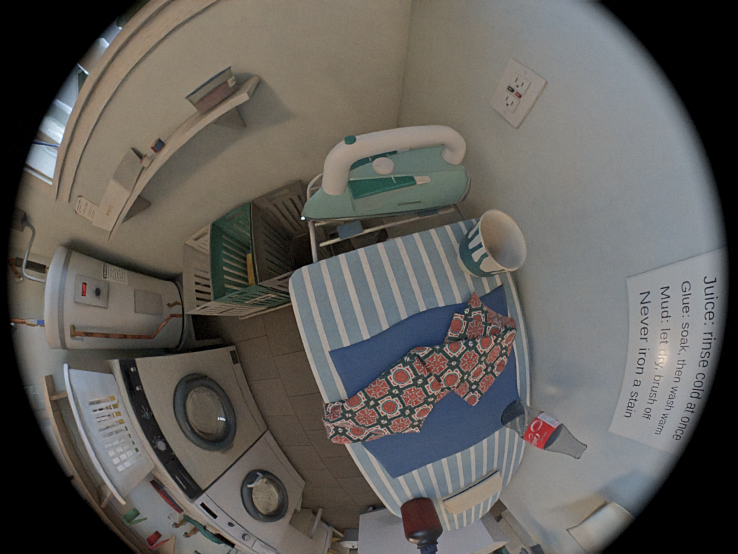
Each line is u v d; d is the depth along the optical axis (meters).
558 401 0.157
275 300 0.891
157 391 0.284
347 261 0.281
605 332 0.082
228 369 0.889
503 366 0.243
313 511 0.694
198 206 0.522
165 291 0.659
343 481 0.853
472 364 0.233
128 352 0.346
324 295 0.272
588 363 0.107
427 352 0.240
